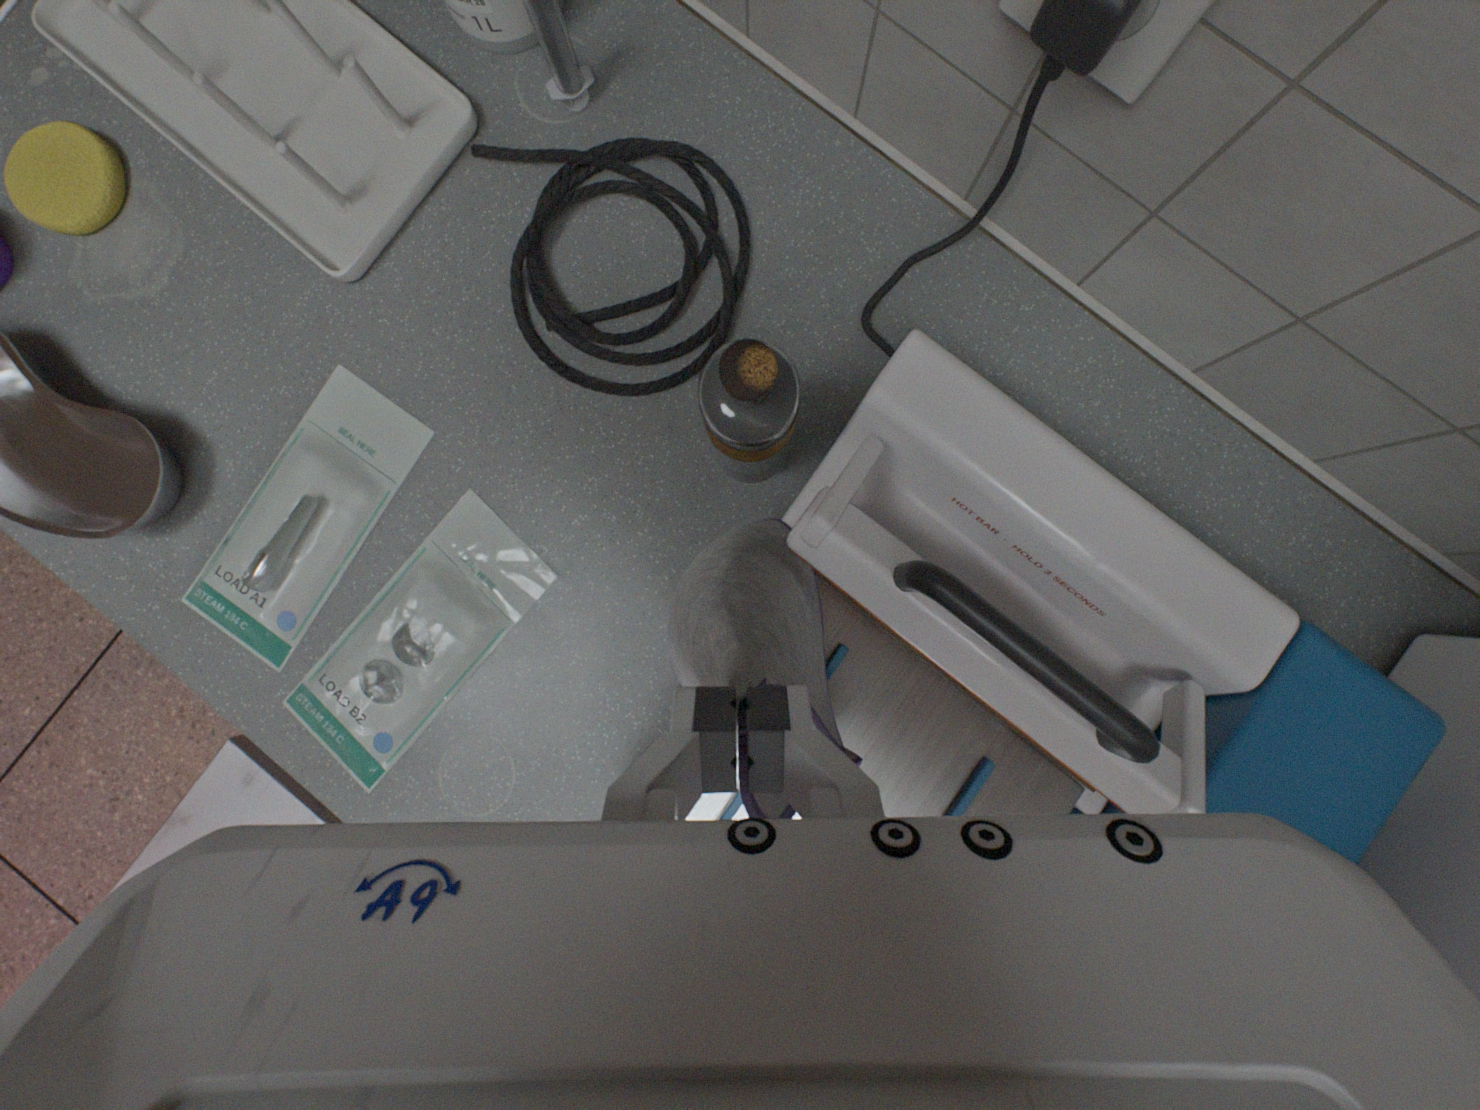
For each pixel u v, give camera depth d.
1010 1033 0.088
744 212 0.501
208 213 0.522
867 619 0.418
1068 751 0.338
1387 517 0.477
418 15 0.527
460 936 0.101
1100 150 0.386
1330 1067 0.086
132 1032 0.091
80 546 0.510
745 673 0.179
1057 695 0.291
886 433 0.391
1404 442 0.415
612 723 0.490
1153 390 0.492
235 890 0.108
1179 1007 0.091
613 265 0.510
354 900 0.106
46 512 0.491
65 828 1.406
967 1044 0.087
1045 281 0.499
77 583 0.509
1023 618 0.419
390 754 0.493
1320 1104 0.084
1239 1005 0.091
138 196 0.525
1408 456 0.422
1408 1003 0.092
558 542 0.499
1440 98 0.271
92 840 1.402
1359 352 0.384
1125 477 0.489
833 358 0.501
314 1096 0.086
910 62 0.426
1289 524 0.484
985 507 0.386
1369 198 0.315
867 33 0.430
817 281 0.505
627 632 0.494
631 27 0.521
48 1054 0.087
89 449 0.513
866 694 0.416
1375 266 0.339
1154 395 0.492
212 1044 0.089
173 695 1.415
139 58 0.527
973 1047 0.087
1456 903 0.346
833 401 0.499
